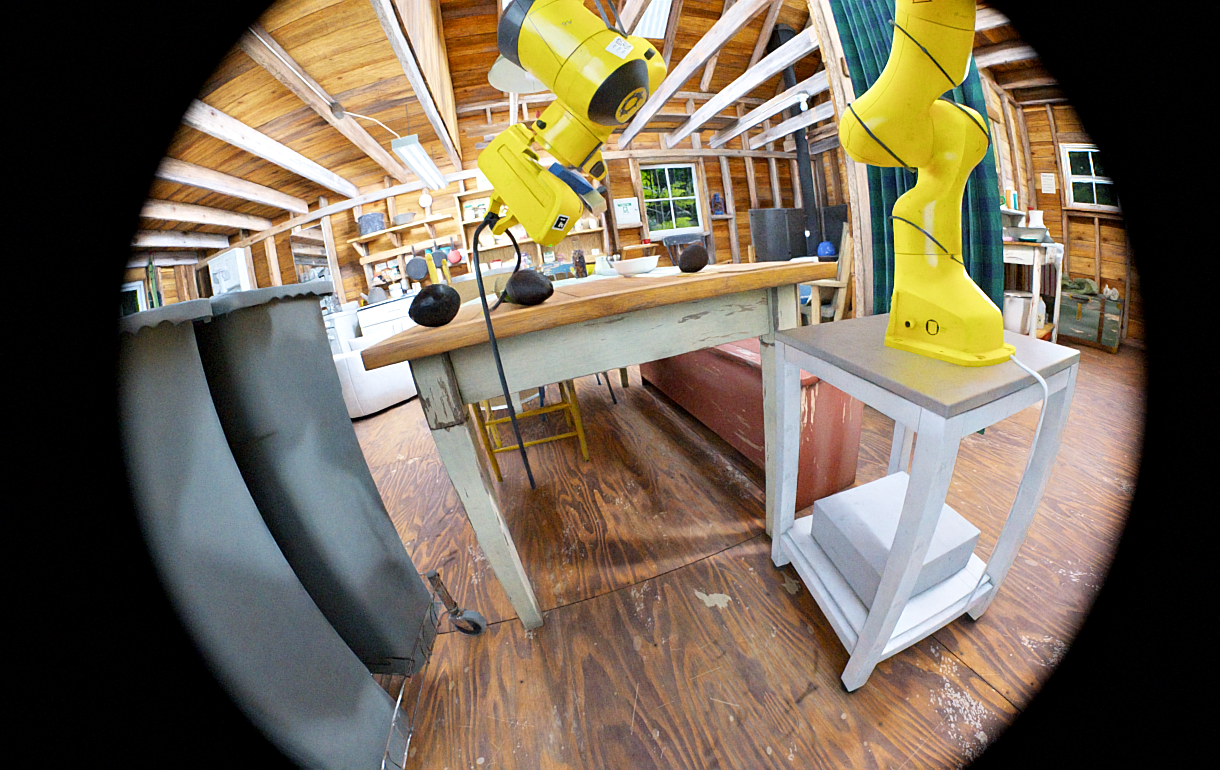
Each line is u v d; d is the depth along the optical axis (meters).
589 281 1.237
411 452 1.865
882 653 0.447
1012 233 1.493
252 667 0.198
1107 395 0.980
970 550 0.509
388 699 0.410
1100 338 1.407
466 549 1.079
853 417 1.005
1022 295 1.489
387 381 2.626
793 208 4.614
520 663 0.677
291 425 0.402
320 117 1.616
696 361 1.502
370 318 3.085
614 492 1.307
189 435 0.220
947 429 0.304
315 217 2.932
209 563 0.203
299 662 0.272
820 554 0.694
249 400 0.339
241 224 2.324
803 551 0.715
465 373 0.600
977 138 0.336
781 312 0.738
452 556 1.048
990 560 0.364
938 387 0.334
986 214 0.811
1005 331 0.463
